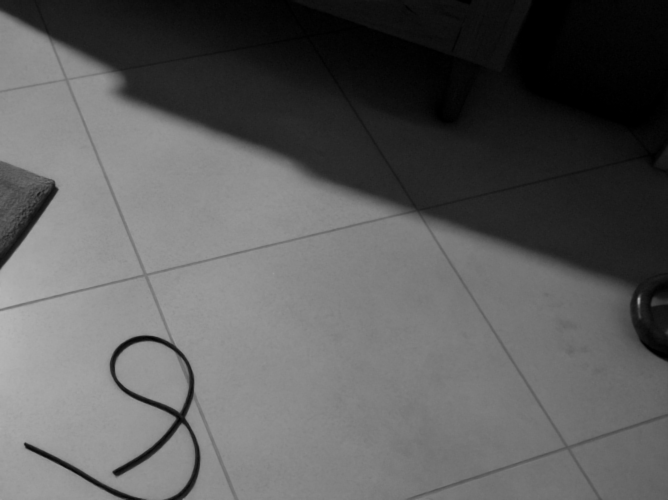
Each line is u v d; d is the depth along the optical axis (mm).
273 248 1000
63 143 1067
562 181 1090
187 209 1023
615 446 890
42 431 855
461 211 1051
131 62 1155
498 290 989
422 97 1156
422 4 961
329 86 1156
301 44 1198
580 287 999
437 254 1012
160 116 1104
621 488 864
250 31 1206
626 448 889
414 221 1037
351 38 1213
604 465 877
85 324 926
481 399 909
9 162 1044
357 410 892
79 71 1139
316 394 899
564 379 930
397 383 913
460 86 1071
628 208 1072
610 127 1150
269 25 1216
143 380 894
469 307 973
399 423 887
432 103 1151
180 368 905
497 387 918
